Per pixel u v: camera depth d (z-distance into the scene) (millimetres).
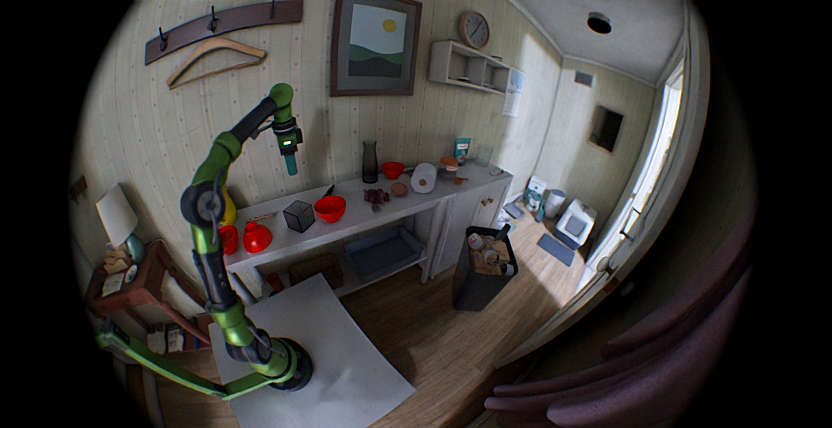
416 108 991
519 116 1619
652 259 356
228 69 380
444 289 1367
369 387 378
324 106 723
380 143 985
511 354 781
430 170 899
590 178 1841
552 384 296
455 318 1169
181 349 366
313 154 807
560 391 263
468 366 883
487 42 924
